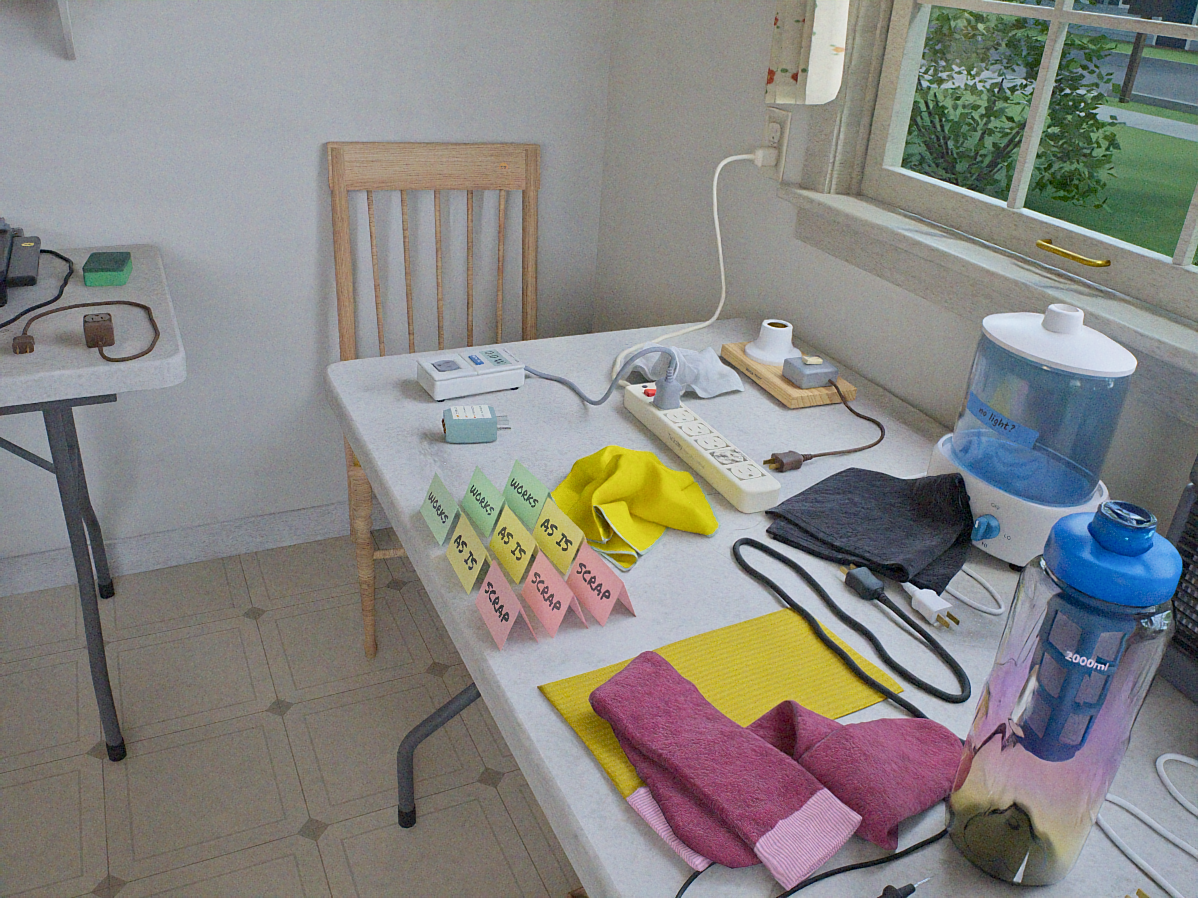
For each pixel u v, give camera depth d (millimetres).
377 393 1315
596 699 776
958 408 1349
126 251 1791
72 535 1592
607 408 1321
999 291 1238
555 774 737
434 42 1936
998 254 1273
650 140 2004
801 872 655
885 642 907
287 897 1454
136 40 1711
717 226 1633
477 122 2045
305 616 2053
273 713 1794
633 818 704
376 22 1872
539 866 1537
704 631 905
